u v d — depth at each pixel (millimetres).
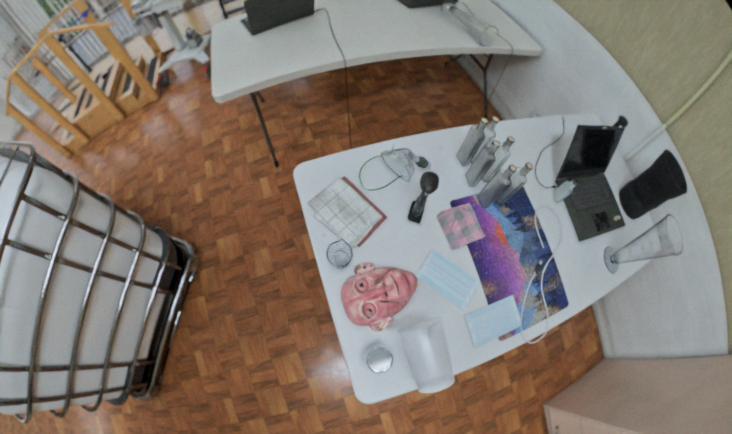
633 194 696
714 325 387
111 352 1024
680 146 485
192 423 1374
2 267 468
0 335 450
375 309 709
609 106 822
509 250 774
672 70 348
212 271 1592
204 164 1787
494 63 1530
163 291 1328
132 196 1785
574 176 801
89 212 793
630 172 812
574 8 677
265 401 1393
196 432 1359
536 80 1247
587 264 740
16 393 482
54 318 689
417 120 1759
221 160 1782
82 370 842
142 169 1840
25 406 517
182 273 1490
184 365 1464
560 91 1108
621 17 451
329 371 1415
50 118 2350
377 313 713
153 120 1971
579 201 779
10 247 489
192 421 1377
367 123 1773
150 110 2014
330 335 1462
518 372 1323
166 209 1725
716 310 382
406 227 816
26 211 526
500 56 1434
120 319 1064
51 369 655
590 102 935
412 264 788
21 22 1054
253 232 1632
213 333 1502
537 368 1315
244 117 1866
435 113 1768
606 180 794
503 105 1664
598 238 757
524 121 893
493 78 1626
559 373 1287
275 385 1413
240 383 1424
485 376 1340
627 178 806
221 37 1146
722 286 348
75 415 1390
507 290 746
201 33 2234
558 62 1007
